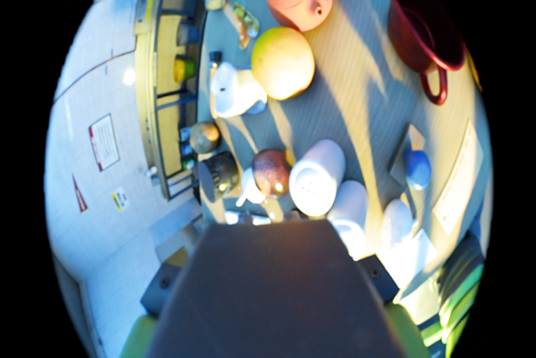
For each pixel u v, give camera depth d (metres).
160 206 2.231
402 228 0.102
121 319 0.826
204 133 0.303
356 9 0.091
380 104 0.122
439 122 0.066
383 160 0.140
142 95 1.161
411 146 0.098
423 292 0.149
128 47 0.663
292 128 0.215
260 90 0.208
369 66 0.115
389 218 0.125
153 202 2.045
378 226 0.165
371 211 0.169
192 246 1.782
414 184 0.076
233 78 0.162
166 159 1.984
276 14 0.118
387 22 0.069
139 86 1.063
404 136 0.103
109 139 0.929
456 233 0.056
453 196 0.062
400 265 0.145
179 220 2.498
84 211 0.669
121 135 1.101
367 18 0.088
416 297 0.166
